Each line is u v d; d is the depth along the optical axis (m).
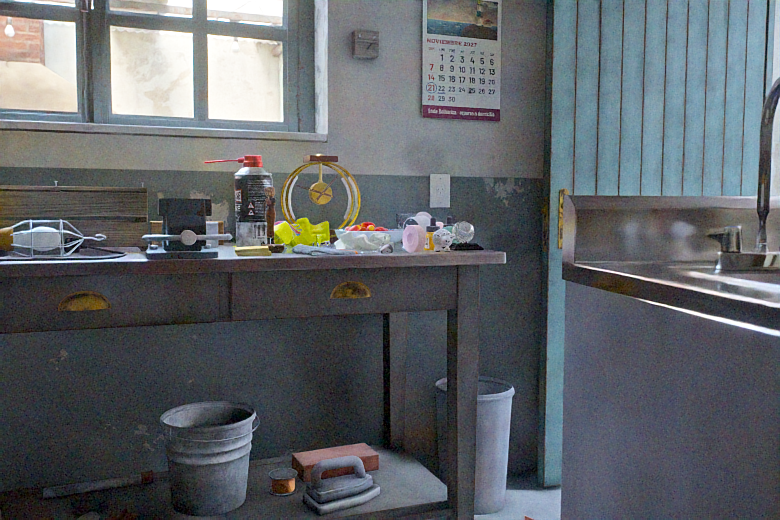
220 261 1.526
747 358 0.764
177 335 2.128
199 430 1.735
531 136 2.528
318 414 2.306
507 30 2.465
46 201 1.656
